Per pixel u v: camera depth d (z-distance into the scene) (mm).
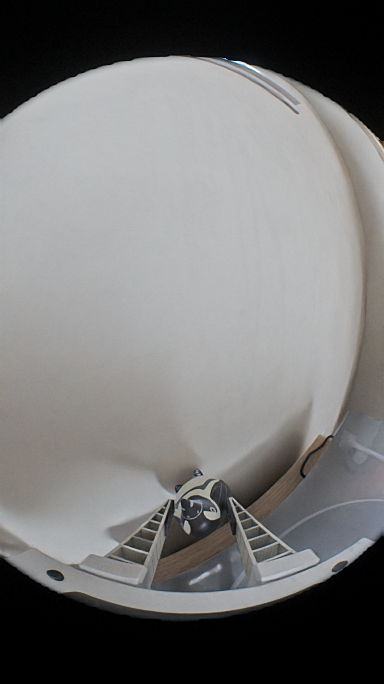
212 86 84
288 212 170
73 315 91
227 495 109
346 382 539
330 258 254
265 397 203
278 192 156
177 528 186
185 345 131
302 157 181
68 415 98
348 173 406
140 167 89
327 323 279
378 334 562
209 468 179
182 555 150
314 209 206
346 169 392
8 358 76
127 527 140
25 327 79
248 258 147
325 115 268
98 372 104
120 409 115
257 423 207
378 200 365
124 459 123
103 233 90
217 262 132
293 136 166
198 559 141
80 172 73
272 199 153
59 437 96
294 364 227
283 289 182
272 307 176
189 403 144
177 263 116
